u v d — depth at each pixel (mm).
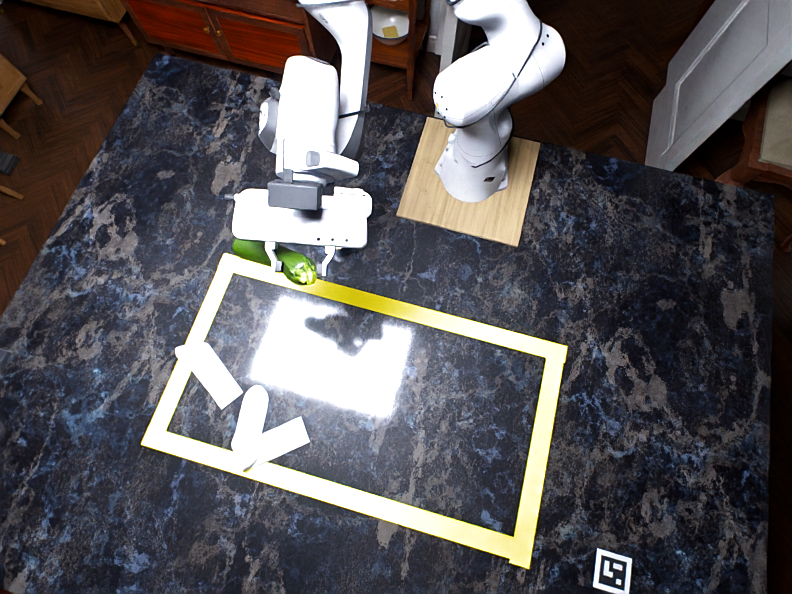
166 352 977
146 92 1204
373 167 1122
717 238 1051
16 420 934
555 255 1041
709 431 914
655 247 1045
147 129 1165
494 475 891
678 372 952
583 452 903
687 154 1711
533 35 715
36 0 2113
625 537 854
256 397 941
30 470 902
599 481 886
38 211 1988
